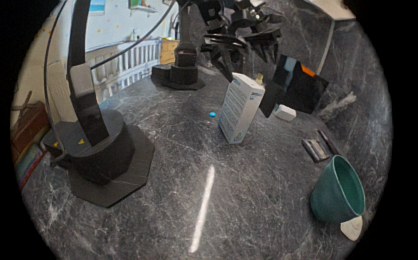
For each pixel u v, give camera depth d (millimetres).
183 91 494
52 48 401
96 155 134
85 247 78
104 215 134
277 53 283
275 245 134
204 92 517
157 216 161
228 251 132
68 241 67
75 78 86
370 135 210
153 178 210
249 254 126
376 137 168
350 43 256
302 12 429
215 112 409
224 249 134
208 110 411
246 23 203
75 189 136
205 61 909
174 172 228
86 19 61
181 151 268
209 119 374
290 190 224
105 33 982
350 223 108
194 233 151
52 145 135
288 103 569
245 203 198
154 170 222
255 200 204
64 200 116
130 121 311
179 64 485
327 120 569
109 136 159
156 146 266
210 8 214
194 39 809
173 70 492
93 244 90
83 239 87
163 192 194
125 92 430
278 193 217
